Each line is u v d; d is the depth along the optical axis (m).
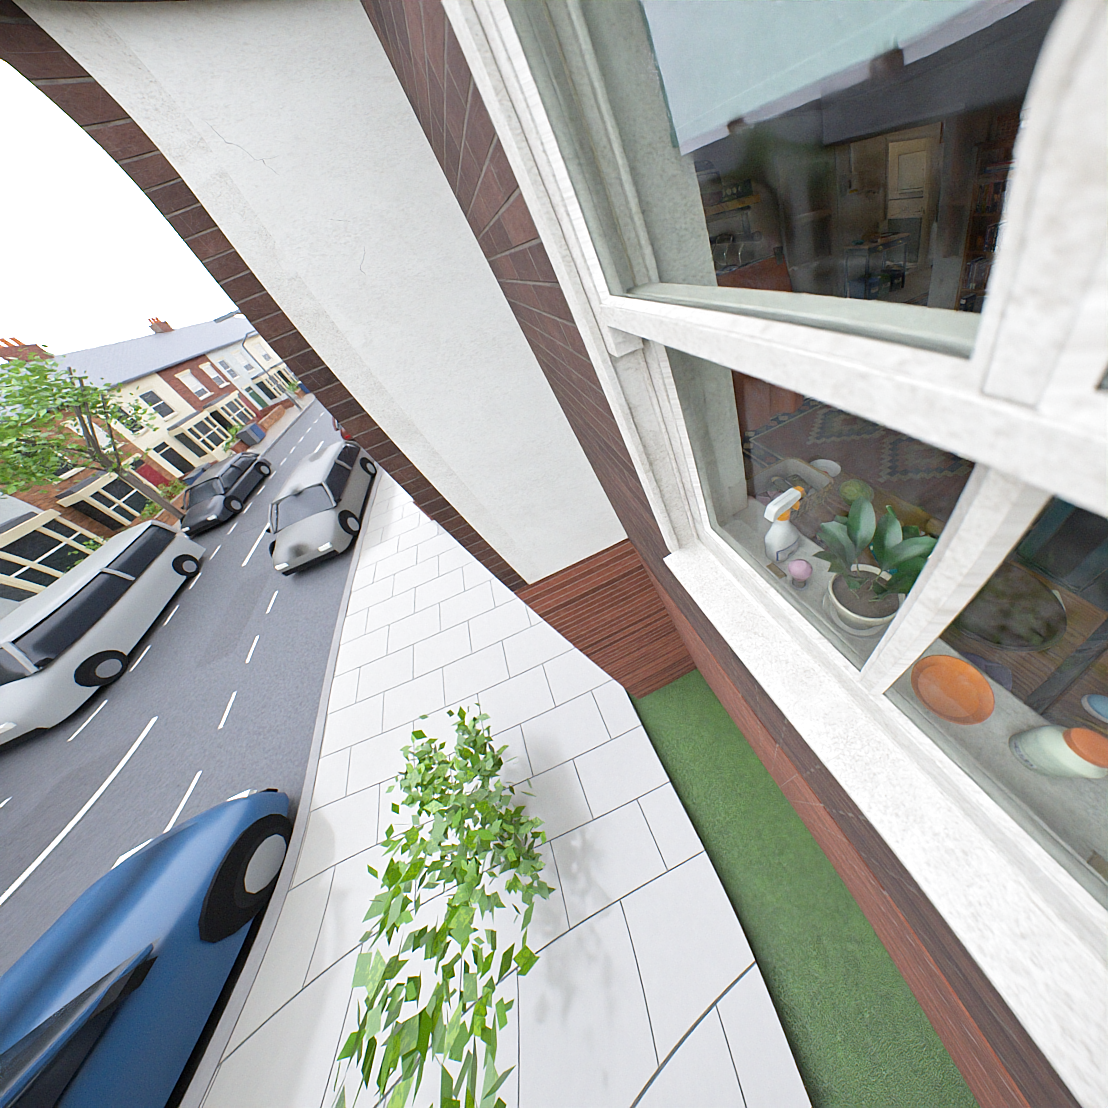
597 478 1.799
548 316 0.718
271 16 0.669
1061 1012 0.282
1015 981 0.292
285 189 0.853
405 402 1.276
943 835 0.355
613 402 0.602
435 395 1.306
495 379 1.363
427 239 1.054
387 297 1.092
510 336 1.304
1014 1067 0.533
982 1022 0.563
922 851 0.352
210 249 0.848
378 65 0.787
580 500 1.835
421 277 1.101
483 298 1.205
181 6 0.623
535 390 1.447
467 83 0.382
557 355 0.877
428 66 0.491
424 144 0.924
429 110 0.673
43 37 0.594
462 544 1.693
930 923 0.512
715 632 0.988
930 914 0.481
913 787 0.398
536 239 0.495
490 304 1.223
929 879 0.336
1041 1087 0.456
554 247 0.436
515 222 0.548
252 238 0.877
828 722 0.501
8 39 0.586
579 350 0.631
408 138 0.902
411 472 1.417
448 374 1.287
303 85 0.752
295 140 0.806
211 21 0.643
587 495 1.836
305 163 0.841
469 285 1.167
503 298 1.229
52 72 0.610
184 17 0.630
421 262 1.080
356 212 0.948
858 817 0.584
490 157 0.472
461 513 1.604
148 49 0.632
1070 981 0.287
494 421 1.446
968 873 0.331
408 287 1.101
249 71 0.700
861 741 0.463
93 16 0.599
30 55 0.597
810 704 0.531
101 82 0.631
